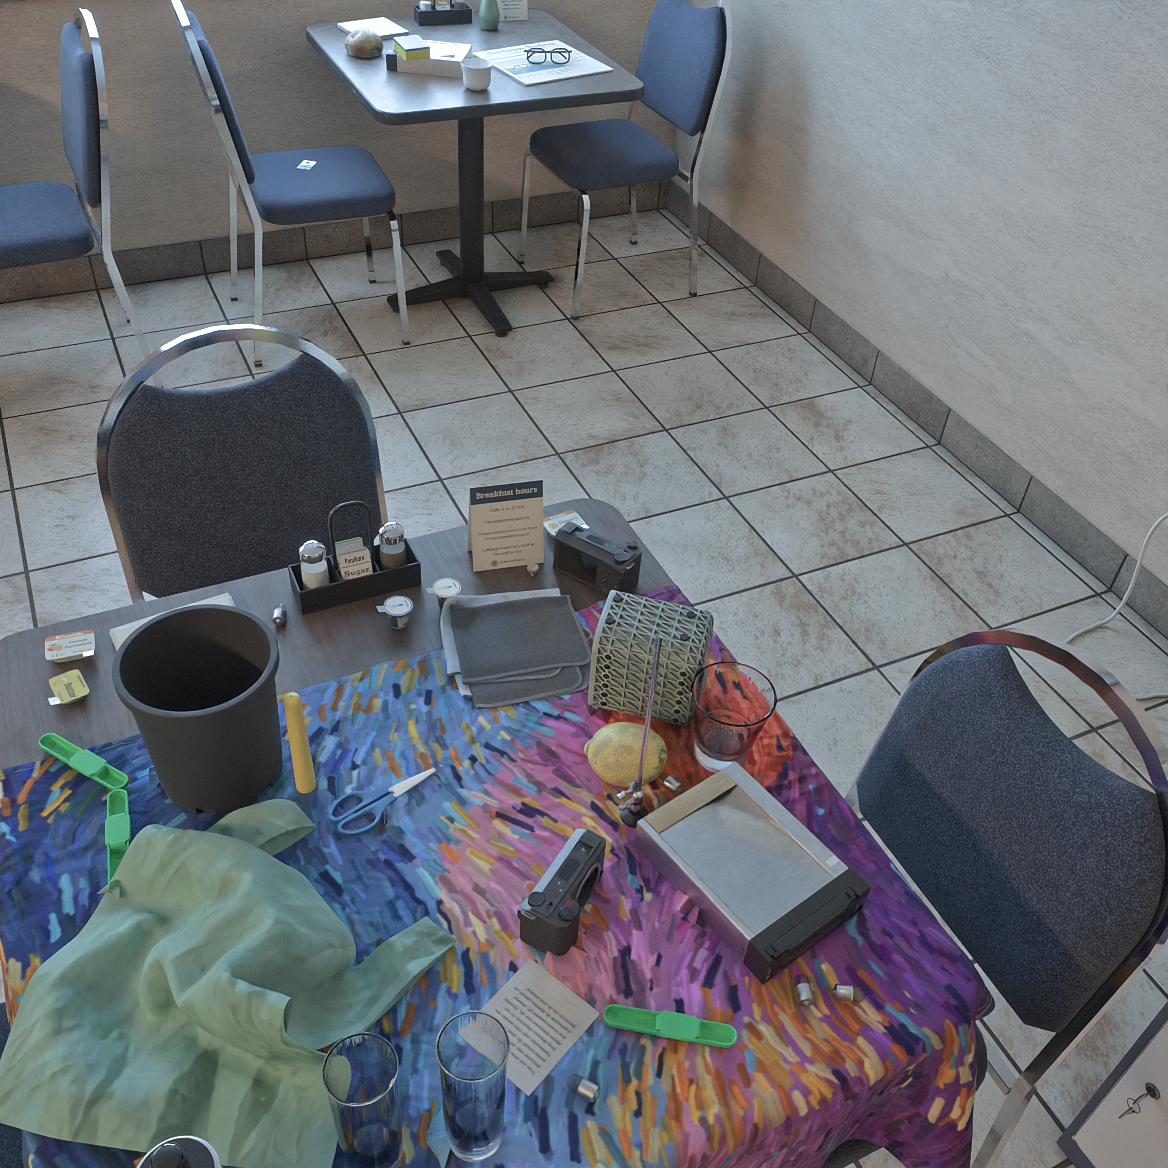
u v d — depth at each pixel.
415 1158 0.998
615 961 1.151
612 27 3.795
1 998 1.861
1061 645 1.303
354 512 1.892
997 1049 1.902
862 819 2.241
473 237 3.537
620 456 3.103
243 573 1.853
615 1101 1.046
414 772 1.313
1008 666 1.349
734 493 3.009
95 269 3.557
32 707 1.351
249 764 1.218
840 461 3.149
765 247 3.802
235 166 2.939
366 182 3.201
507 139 3.884
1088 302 2.660
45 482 2.869
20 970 1.104
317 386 1.764
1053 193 2.674
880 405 3.381
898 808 1.507
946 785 1.427
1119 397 2.646
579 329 3.603
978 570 2.834
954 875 1.431
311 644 1.457
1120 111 2.459
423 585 1.553
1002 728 1.340
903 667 2.562
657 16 3.514
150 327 3.454
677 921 1.188
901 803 1.501
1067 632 2.683
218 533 1.798
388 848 1.234
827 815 1.302
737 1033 1.102
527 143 3.924
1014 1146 1.784
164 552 1.771
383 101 2.900
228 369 3.306
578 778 1.321
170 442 1.695
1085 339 2.694
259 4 3.295
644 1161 1.006
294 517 1.846
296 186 3.152
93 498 2.831
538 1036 1.087
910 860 1.499
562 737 1.366
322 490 1.847
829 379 3.471
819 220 3.502
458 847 1.241
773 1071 1.074
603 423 3.217
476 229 3.523
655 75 3.559
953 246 3.011
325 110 3.563
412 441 3.095
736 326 3.680
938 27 2.871
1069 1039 1.339
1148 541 2.523
